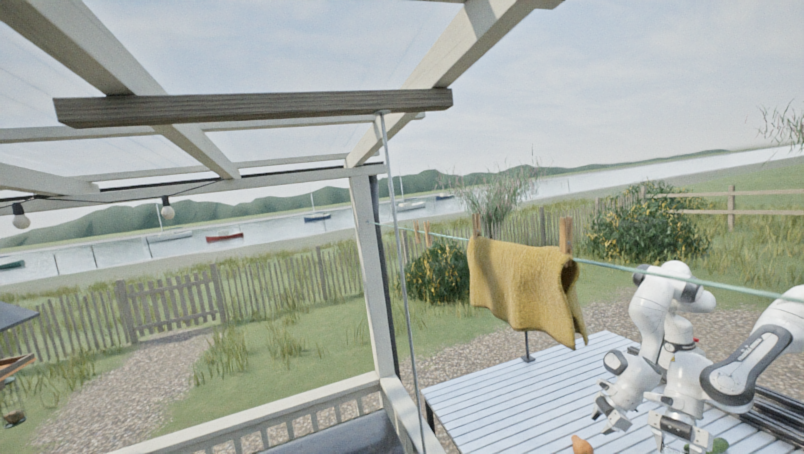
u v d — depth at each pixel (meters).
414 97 0.680
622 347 1.802
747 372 0.798
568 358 1.773
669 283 1.174
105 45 0.452
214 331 5.188
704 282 0.297
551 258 0.459
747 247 5.982
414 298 5.595
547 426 1.310
